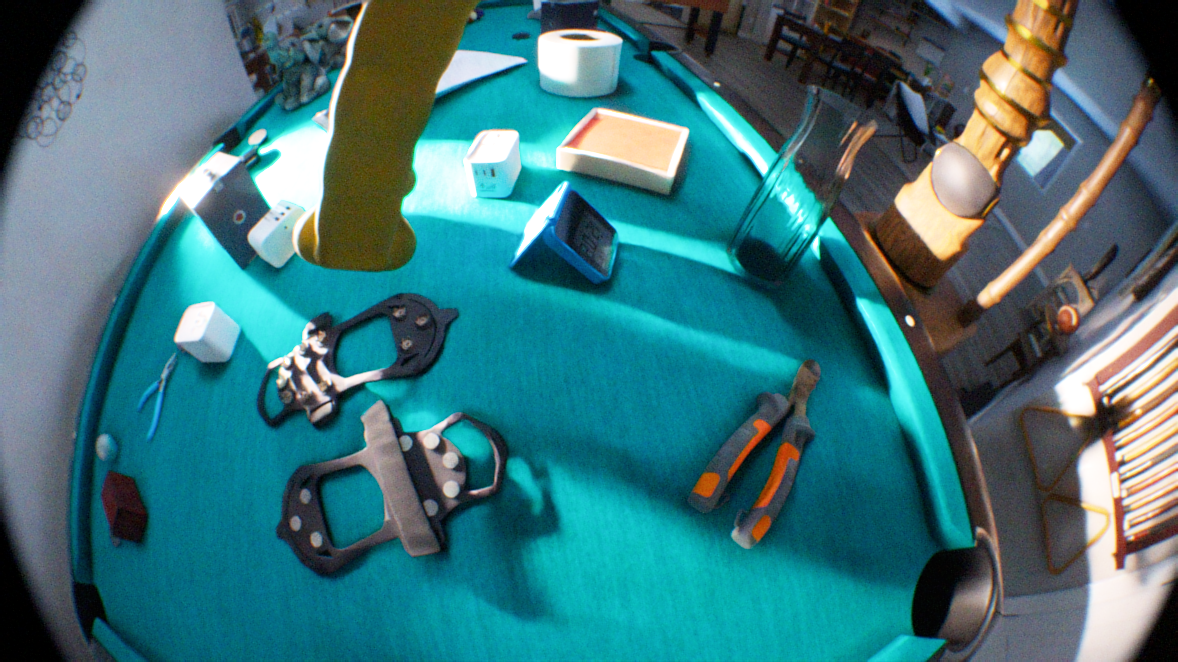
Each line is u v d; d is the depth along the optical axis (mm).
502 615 199
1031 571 418
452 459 241
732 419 283
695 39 3574
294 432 242
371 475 236
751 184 452
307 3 2828
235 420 235
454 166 426
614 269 349
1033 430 558
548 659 185
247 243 315
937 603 224
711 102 511
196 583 141
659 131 451
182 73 546
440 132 476
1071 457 376
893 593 203
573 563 222
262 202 312
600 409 280
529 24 924
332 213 83
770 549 231
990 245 2067
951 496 210
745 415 285
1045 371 786
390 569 203
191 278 314
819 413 289
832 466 265
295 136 508
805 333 331
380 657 166
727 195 430
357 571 197
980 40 1570
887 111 2460
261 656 131
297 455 233
